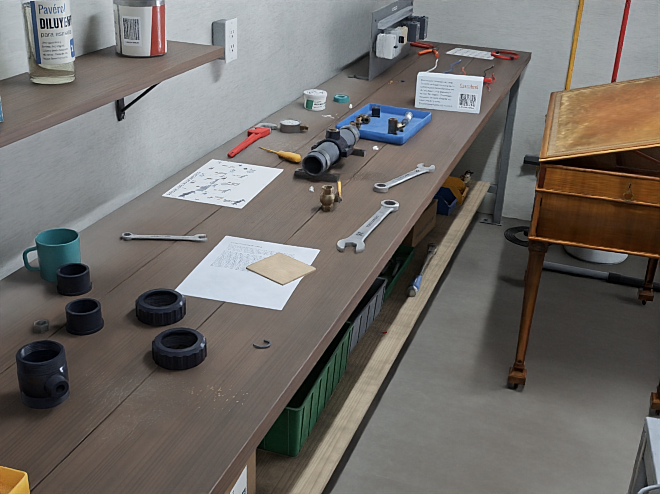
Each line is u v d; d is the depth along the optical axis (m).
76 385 1.295
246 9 2.452
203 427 1.213
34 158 1.664
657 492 1.262
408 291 2.935
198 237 1.807
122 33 1.721
